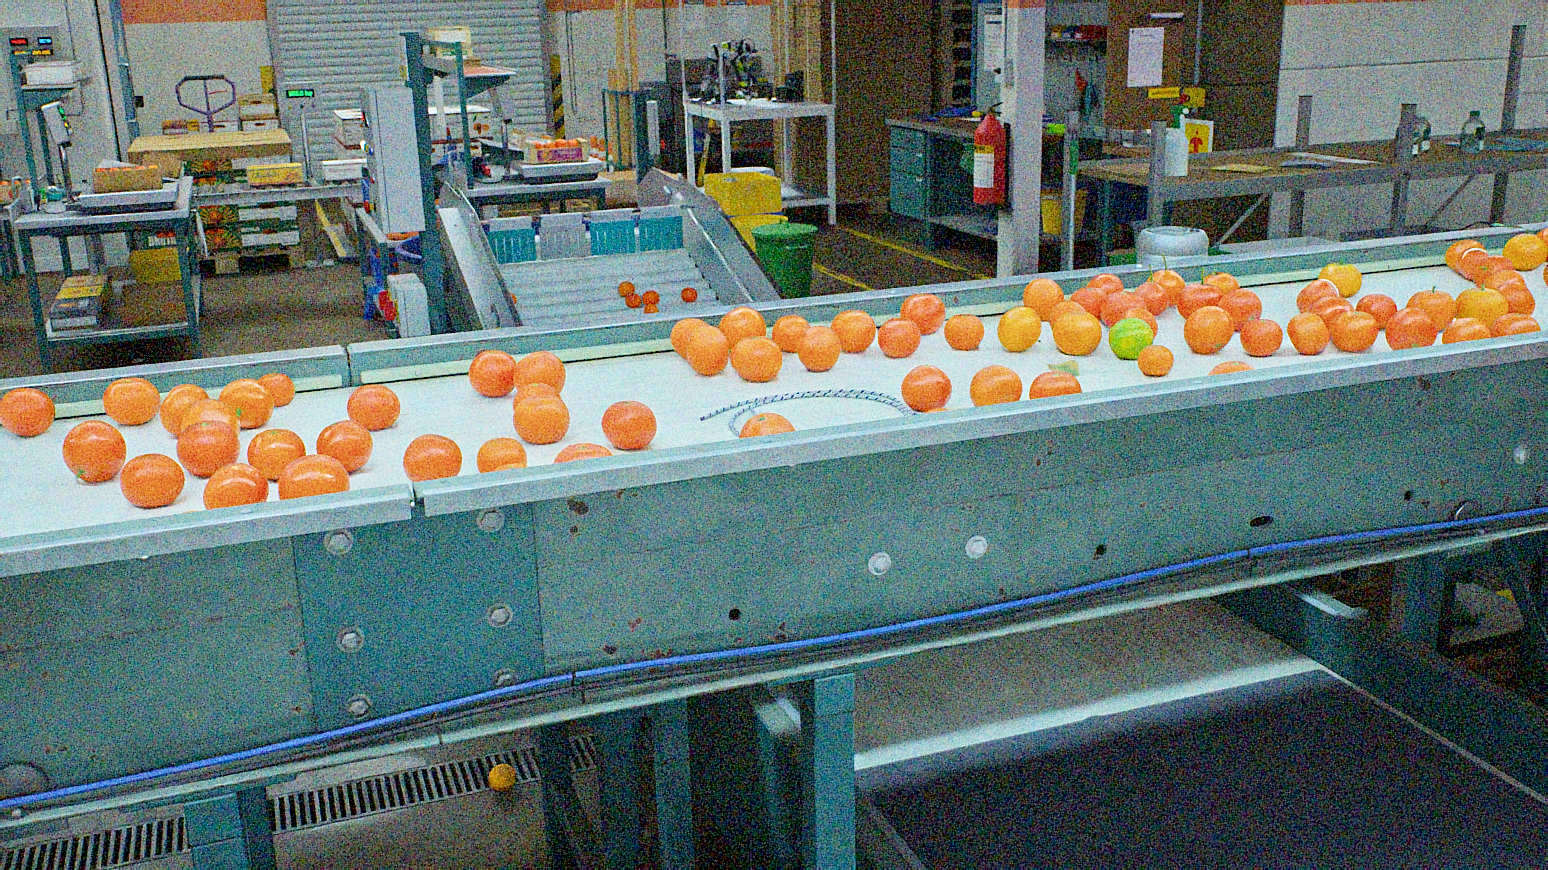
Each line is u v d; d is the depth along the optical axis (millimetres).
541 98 14059
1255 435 1437
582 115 14316
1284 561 1494
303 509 1089
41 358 6725
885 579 1329
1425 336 1724
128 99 10727
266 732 1162
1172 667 2314
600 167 7393
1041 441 1349
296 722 1168
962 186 9797
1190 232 3004
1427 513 1547
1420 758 2022
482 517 1170
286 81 13208
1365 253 2254
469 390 1722
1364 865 1782
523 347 1823
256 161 9558
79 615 1087
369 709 1180
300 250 9802
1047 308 1970
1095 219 9728
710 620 1276
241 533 1074
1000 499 1350
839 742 1318
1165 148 4566
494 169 8059
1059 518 1380
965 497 1336
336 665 1162
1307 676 2270
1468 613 3691
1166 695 2223
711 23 14525
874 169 11384
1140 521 1415
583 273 4870
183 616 1114
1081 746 2080
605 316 4631
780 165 12174
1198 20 5746
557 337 1835
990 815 1912
